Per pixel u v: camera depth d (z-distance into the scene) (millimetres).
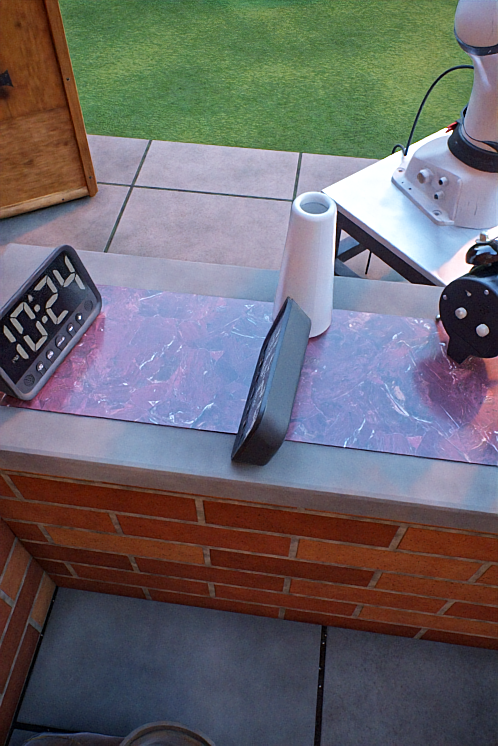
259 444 509
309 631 1006
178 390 605
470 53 825
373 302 681
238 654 985
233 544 763
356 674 968
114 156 1793
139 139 1845
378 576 784
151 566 881
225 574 864
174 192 1694
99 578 968
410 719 931
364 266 1523
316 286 590
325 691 954
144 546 815
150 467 558
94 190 1648
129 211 1644
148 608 1027
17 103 1376
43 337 598
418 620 914
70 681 959
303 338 557
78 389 605
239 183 1720
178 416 587
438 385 611
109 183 1716
